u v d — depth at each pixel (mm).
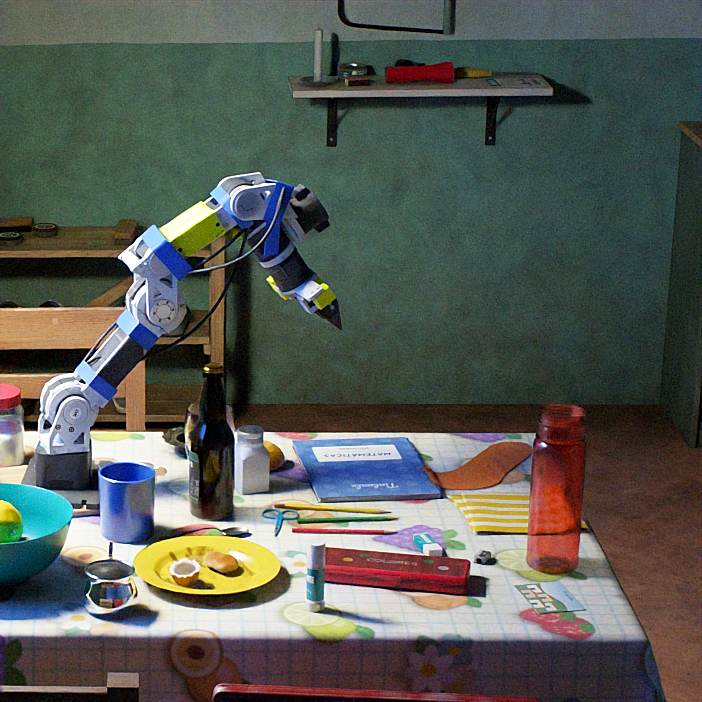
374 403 5727
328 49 5423
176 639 2623
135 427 3675
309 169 5529
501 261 5573
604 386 5666
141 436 3319
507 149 5474
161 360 5731
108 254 5369
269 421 5611
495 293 5604
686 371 5369
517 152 5474
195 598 2721
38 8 5442
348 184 5534
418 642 2601
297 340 5684
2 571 2701
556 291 5591
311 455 3193
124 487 2872
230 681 2628
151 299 2983
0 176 5593
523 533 2902
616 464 5247
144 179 5568
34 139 5553
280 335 5683
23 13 5449
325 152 5511
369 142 5494
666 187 5479
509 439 3269
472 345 5654
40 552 2709
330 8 5389
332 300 2996
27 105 5526
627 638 2584
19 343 3657
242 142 5517
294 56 5435
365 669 2615
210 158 5537
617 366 5645
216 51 5444
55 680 2649
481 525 2917
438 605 2684
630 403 5675
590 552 2837
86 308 3641
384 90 5234
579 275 5572
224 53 5445
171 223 3018
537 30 5370
